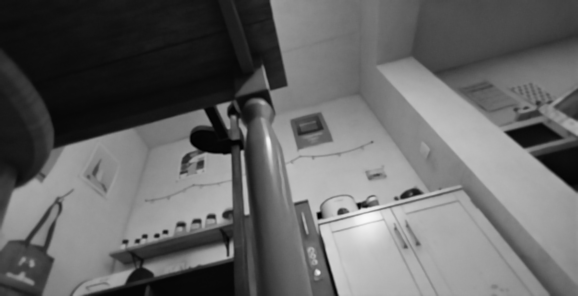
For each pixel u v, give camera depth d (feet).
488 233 3.863
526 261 3.596
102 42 1.591
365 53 7.393
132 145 8.072
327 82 8.374
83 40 1.567
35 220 4.620
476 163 4.298
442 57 8.416
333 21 7.069
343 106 8.488
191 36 1.649
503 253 3.645
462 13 7.497
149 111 1.684
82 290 4.745
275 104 8.641
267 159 1.092
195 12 1.559
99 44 1.596
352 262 3.985
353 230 4.330
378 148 6.967
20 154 0.962
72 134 1.708
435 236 4.003
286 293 0.726
